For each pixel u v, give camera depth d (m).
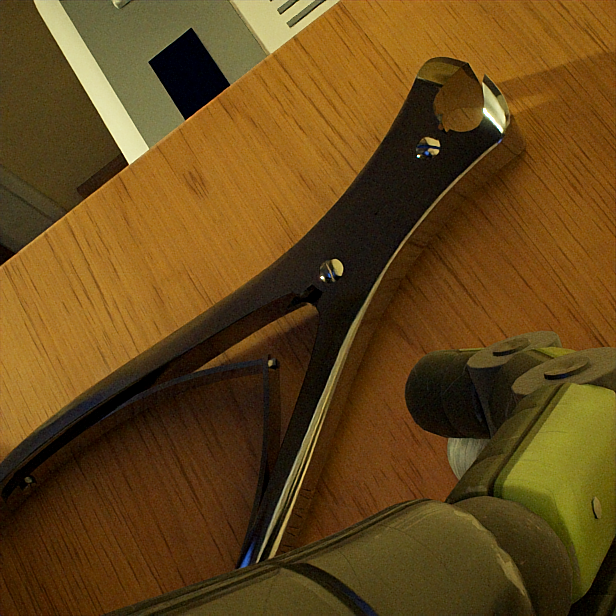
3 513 0.389
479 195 0.367
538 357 0.153
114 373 0.374
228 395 0.378
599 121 0.360
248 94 0.407
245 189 0.397
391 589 0.100
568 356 0.148
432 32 0.389
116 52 0.780
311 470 0.346
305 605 0.099
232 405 0.377
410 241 0.352
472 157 0.350
